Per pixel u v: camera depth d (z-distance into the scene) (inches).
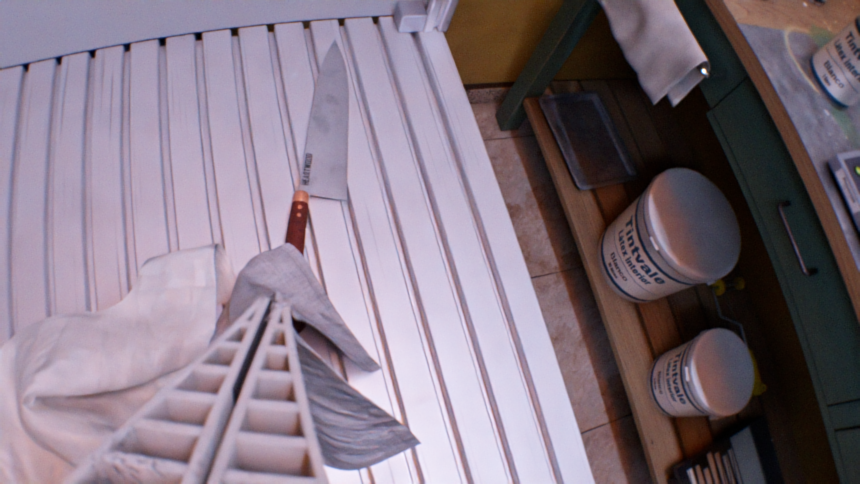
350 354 15.71
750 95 30.16
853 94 26.94
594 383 54.13
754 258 56.11
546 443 18.52
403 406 17.49
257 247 18.21
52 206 16.72
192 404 5.26
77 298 15.86
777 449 49.13
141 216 17.49
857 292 23.67
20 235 15.96
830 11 34.20
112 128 18.35
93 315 14.91
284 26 22.00
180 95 19.57
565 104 58.19
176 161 18.57
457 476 17.01
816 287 27.63
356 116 21.16
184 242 17.59
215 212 18.75
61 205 16.79
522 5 48.70
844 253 24.26
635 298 49.98
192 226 17.87
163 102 19.79
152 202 17.78
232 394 5.58
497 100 64.12
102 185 17.48
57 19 17.04
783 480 47.99
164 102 19.80
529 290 20.21
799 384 51.19
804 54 29.71
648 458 45.79
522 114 60.39
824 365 27.39
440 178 21.04
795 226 28.64
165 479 4.31
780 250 30.01
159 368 14.62
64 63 18.75
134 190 17.75
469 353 18.72
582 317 56.62
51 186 17.35
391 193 20.31
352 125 20.95
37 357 12.78
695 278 41.86
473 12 48.08
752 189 31.49
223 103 19.91
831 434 27.07
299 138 20.17
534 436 18.15
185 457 4.90
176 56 20.17
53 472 13.52
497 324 19.38
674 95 35.57
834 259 26.18
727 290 54.82
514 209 59.46
